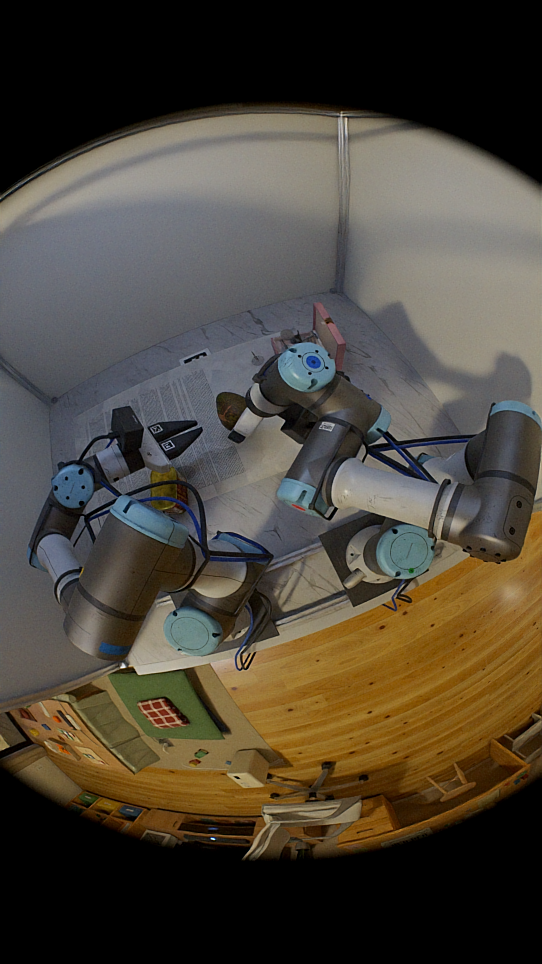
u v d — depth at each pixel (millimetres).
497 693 1134
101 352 766
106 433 774
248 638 589
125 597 226
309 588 638
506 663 1213
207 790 982
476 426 633
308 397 364
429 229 344
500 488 226
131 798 779
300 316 847
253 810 850
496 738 915
